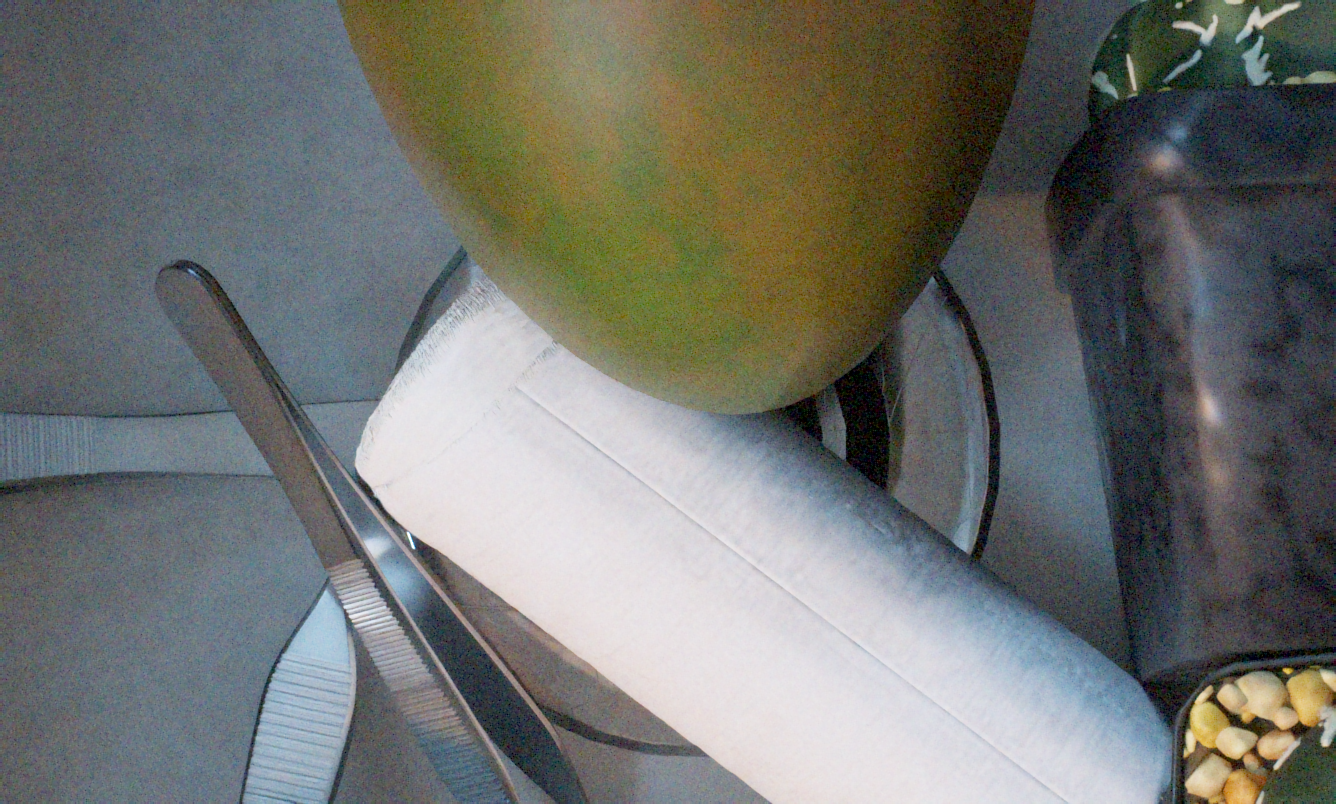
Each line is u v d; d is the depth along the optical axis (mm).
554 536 466
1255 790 433
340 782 488
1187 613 441
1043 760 462
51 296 509
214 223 513
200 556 509
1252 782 433
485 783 484
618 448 465
